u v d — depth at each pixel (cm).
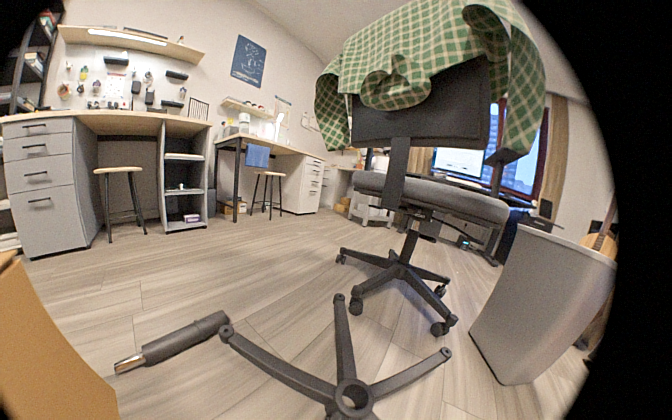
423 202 37.0
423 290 48.0
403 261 59.3
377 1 67.7
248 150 118.4
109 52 46.2
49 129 27.0
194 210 131.1
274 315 48.3
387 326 45.6
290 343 39.1
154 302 43.1
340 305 45.5
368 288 50.5
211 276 62.8
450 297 59.5
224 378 27.6
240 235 110.8
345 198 269.9
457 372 25.4
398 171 37.8
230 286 58.9
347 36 132.7
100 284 41.7
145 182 112.2
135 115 56.4
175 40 74.9
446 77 19.1
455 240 180.6
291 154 180.1
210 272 65.3
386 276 54.5
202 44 91.2
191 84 105.2
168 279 55.5
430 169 185.7
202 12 71.7
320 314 50.5
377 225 201.8
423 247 134.4
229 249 88.4
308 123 225.3
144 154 103.7
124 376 20.3
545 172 64.7
